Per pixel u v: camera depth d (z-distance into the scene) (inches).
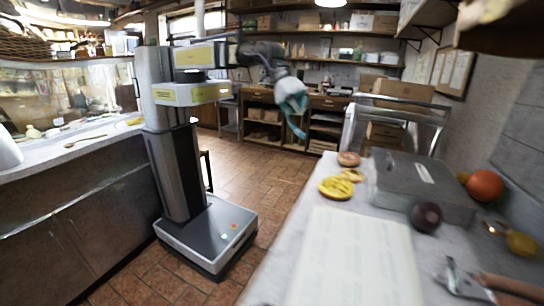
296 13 105.55
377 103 39.96
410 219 16.89
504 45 16.07
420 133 53.25
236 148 118.62
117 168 38.57
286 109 20.41
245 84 137.53
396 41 91.67
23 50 25.07
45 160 24.10
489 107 23.22
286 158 108.76
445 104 39.06
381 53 97.04
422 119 34.04
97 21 160.33
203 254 40.29
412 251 12.89
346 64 106.21
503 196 16.18
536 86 15.62
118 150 38.10
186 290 41.18
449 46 37.62
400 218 17.04
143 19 151.31
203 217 50.71
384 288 10.45
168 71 34.93
